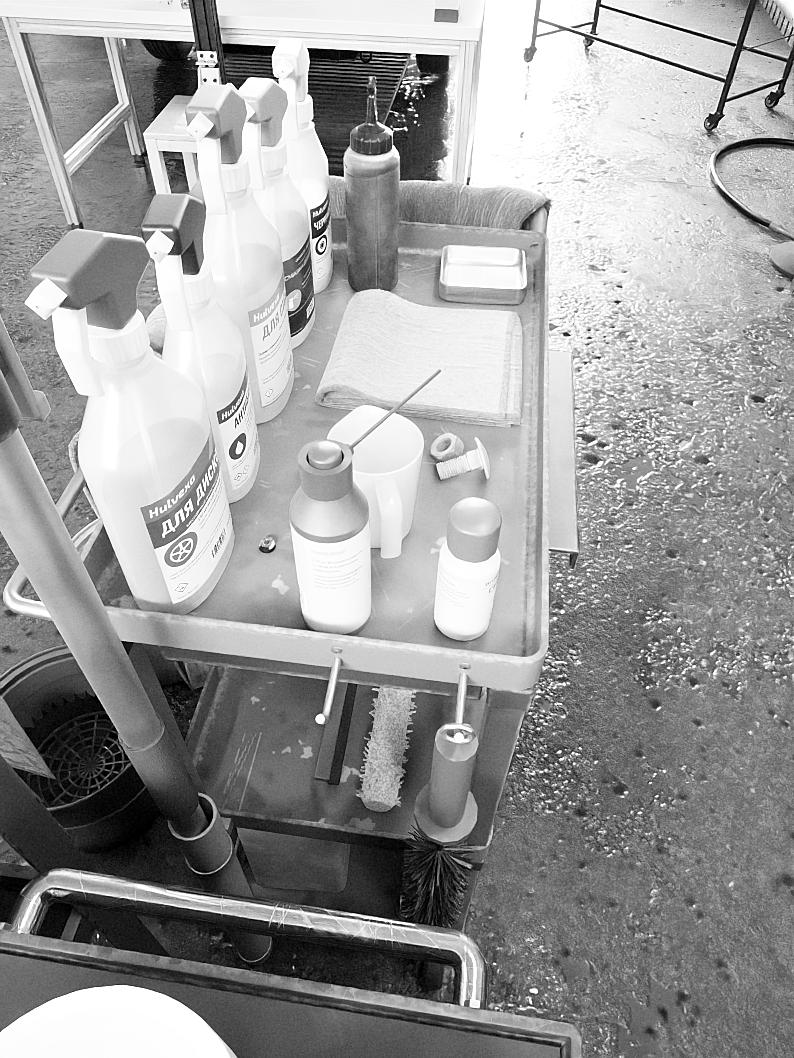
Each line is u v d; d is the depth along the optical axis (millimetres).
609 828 1326
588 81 3916
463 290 856
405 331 808
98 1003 369
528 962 1185
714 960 1189
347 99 3720
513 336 809
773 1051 1109
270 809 832
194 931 1211
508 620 572
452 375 758
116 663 480
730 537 1790
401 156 3255
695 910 1237
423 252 948
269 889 1121
